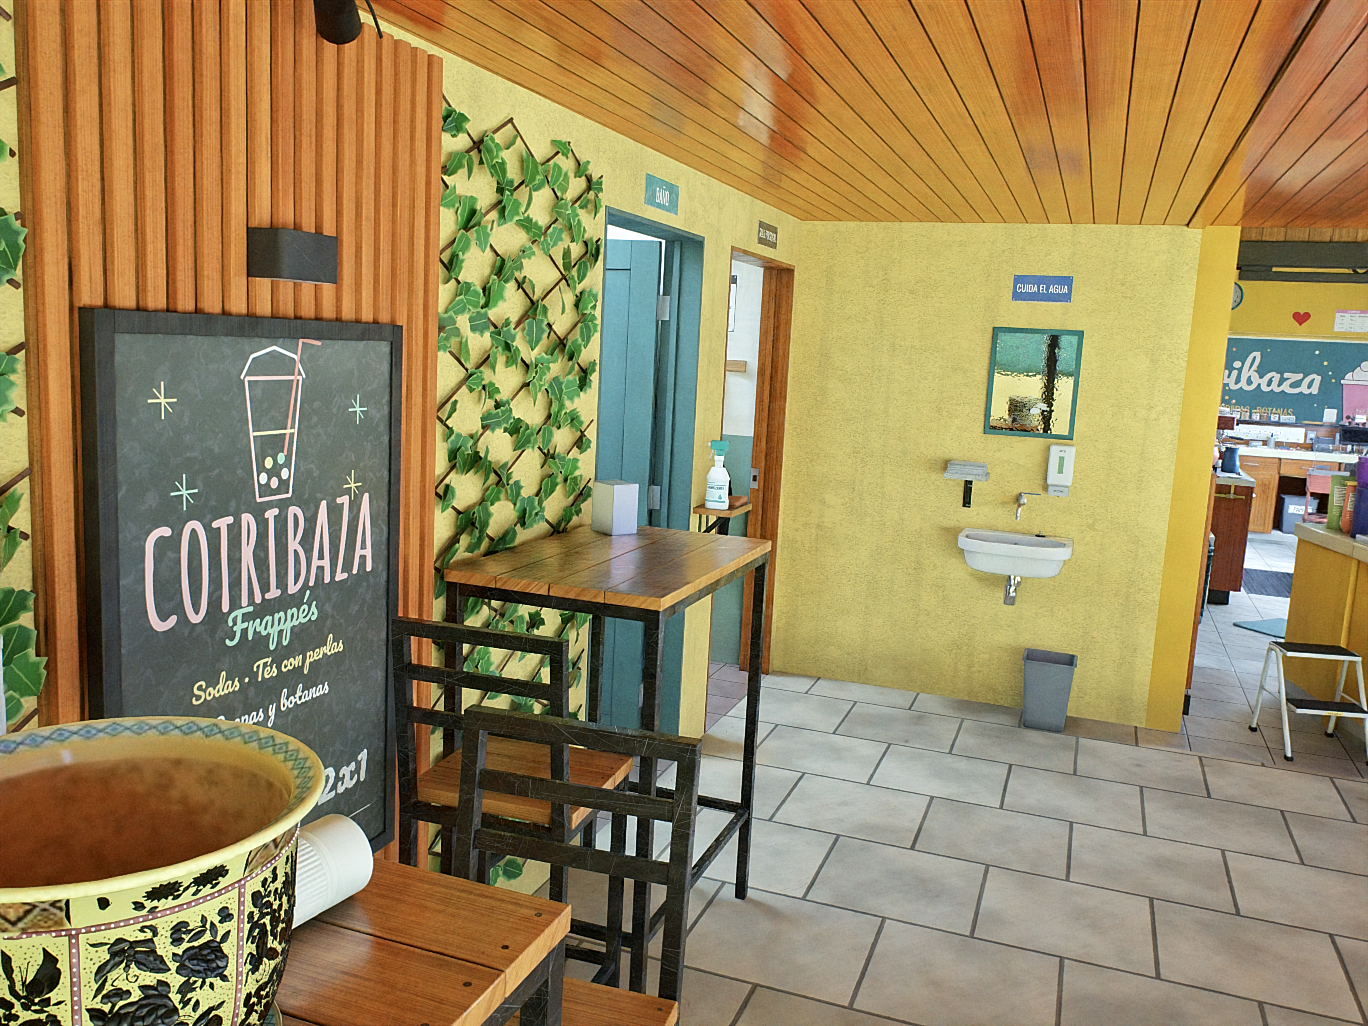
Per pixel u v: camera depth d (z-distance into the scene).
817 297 5.473
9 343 1.572
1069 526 5.189
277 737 0.889
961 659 5.438
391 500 2.357
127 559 1.728
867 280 5.379
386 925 1.046
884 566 5.516
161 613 1.803
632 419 4.299
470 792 1.657
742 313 5.616
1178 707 5.116
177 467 1.803
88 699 1.716
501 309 2.837
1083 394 5.099
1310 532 5.571
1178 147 3.158
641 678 4.460
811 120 3.047
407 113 2.334
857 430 5.482
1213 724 5.271
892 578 5.509
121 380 1.683
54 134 1.570
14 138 1.549
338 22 1.905
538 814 2.180
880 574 5.528
